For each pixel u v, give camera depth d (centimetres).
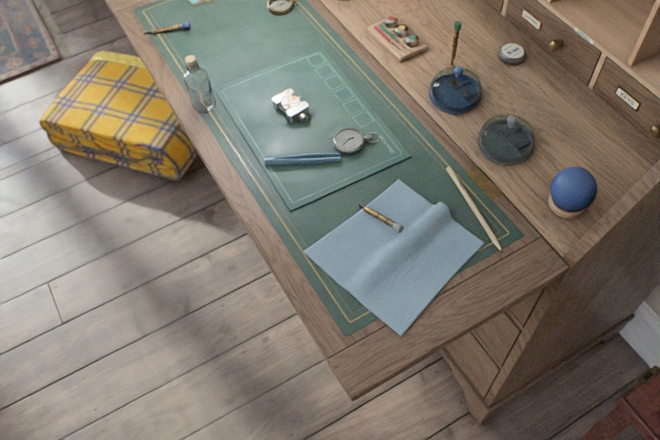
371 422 146.3
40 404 150.6
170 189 186.8
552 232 84.1
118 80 192.2
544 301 91.8
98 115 184.0
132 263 172.6
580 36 95.5
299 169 91.2
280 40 107.7
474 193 88.1
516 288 79.6
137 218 181.2
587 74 98.0
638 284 120.1
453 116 96.5
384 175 90.4
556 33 99.8
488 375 126.9
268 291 166.6
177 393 151.4
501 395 132.1
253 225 86.3
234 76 103.0
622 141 92.9
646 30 84.3
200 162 192.4
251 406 149.2
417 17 110.2
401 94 99.5
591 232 79.1
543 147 92.6
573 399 148.0
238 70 103.8
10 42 227.0
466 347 130.7
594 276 92.7
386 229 85.0
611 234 79.4
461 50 105.0
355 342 76.3
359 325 77.4
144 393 151.6
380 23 106.8
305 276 81.6
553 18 98.8
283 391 151.1
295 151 93.1
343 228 85.1
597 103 97.4
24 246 176.7
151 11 113.6
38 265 173.0
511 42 105.9
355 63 103.8
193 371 154.5
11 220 182.0
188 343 158.8
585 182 80.3
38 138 200.1
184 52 106.8
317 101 98.8
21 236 178.7
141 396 151.5
